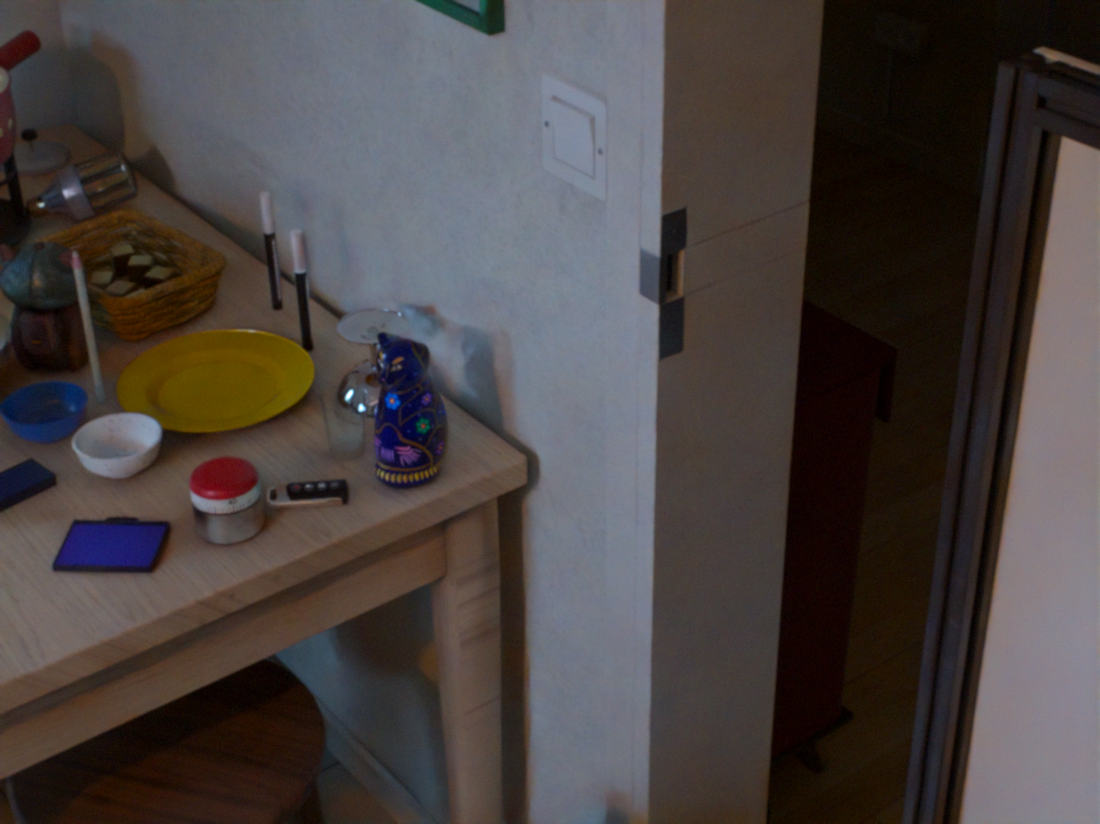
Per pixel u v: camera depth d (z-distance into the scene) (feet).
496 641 5.996
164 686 5.236
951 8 12.454
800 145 4.841
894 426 10.230
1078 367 2.393
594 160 4.817
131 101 7.432
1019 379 2.472
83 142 7.735
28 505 5.408
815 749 7.683
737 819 6.128
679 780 5.806
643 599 5.343
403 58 5.507
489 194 5.365
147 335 6.252
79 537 5.227
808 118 4.814
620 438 5.143
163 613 4.953
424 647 6.889
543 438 5.597
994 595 2.680
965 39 12.445
